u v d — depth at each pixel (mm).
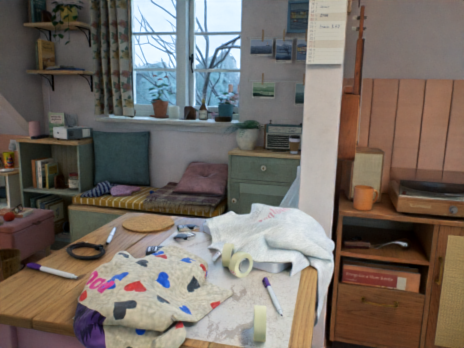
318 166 1184
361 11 1358
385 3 1641
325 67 1131
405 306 1712
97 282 718
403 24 1706
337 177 2117
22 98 2922
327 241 1112
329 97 1142
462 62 1810
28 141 2811
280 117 2676
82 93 3026
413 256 1714
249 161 2437
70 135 2761
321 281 929
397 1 1624
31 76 2992
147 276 727
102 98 2937
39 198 3018
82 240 1069
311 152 1182
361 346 1828
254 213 1138
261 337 620
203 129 2812
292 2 2514
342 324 1798
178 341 623
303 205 1216
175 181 2955
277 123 2688
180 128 2855
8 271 2195
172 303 696
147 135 2905
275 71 2632
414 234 2003
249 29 2628
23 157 2898
